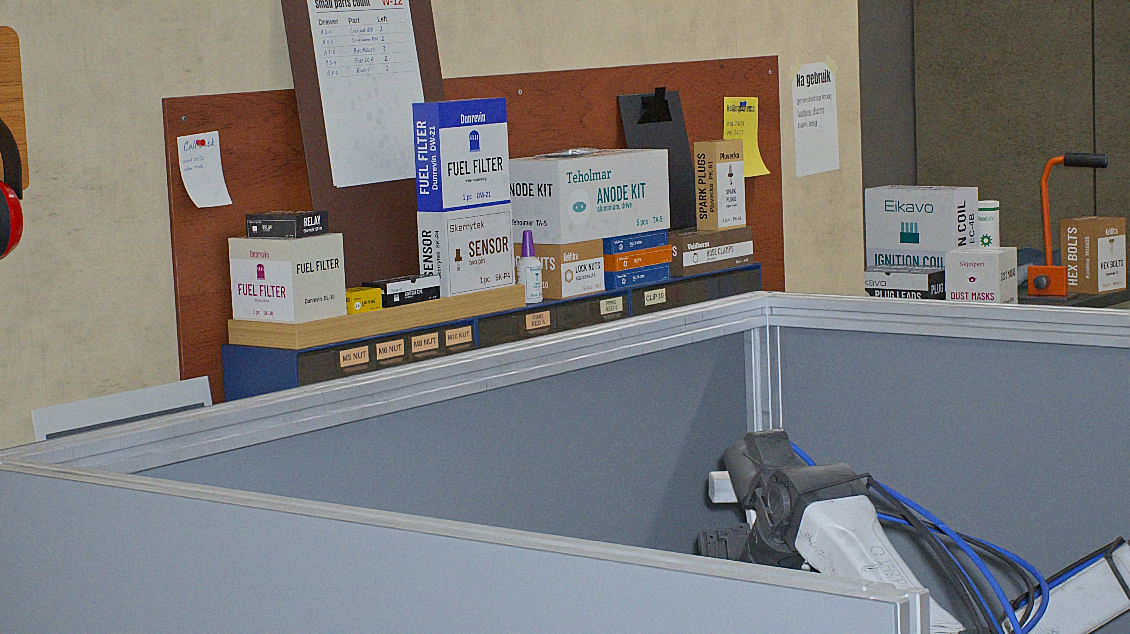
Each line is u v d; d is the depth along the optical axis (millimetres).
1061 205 6460
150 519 1878
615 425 2817
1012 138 6533
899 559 1955
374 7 3383
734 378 3012
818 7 4314
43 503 1967
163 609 1882
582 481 2771
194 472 2284
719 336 2913
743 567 1537
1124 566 2262
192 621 1860
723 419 2997
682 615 1535
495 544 1636
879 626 1435
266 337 3139
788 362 3031
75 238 2997
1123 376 2726
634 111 3868
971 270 4893
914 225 5154
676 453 2919
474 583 1653
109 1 3021
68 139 2980
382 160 3368
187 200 3129
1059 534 2807
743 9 4128
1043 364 2791
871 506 2007
